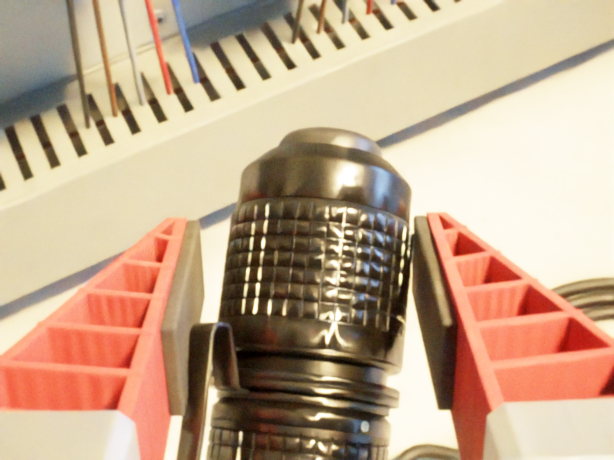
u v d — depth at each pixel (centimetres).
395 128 47.4
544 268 47.1
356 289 12.7
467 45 44.5
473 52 45.2
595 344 10.8
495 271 12.8
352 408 12.5
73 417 8.9
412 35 42.1
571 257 47.4
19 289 43.1
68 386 10.3
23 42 38.9
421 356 44.9
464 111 52.5
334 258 12.7
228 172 43.6
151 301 11.7
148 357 10.6
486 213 49.0
